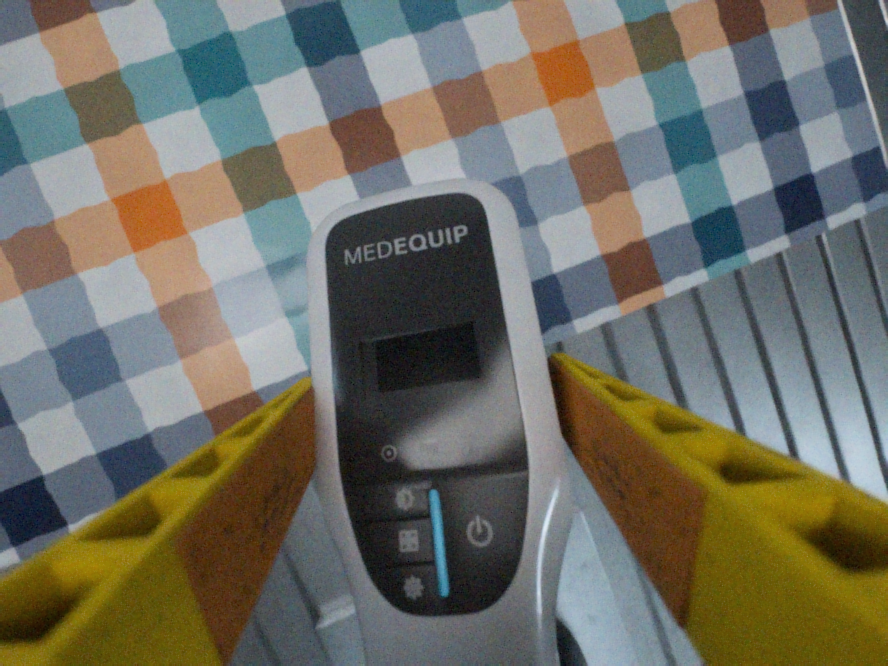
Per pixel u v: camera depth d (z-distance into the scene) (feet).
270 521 0.222
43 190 0.870
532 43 0.973
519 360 0.282
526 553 0.247
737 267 1.061
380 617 0.250
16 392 0.883
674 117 1.022
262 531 0.211
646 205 1.024
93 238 0.887
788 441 1.129
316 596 0.983
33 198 0.867
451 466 0.272
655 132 1.018
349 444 0.290
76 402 0.898
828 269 1.110
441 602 0.246
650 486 0.180
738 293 1.068
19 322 0.876
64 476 0.901
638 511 0.195
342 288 0.322
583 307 1.019
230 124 0.907
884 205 1.102
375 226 0.330
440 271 0.309
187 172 0.902
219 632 0.165
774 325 1.084
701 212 1.042
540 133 0.986
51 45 0.857
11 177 0.860
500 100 0.971
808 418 1.110
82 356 0.893
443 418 0.281
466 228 0.313
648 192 1.023
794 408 1.103
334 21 0.921
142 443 0.916
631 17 0.997
